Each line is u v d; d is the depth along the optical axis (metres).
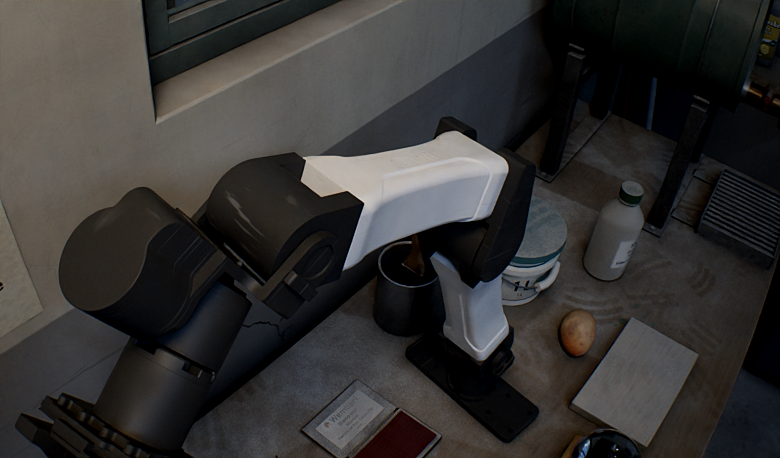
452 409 0.824
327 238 0.378
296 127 0.760
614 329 0.924
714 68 0.937
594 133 1.359
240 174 0.405
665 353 0.859
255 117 0.699
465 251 0.563
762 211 1.097
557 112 1.174
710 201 1.161
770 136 1.712
